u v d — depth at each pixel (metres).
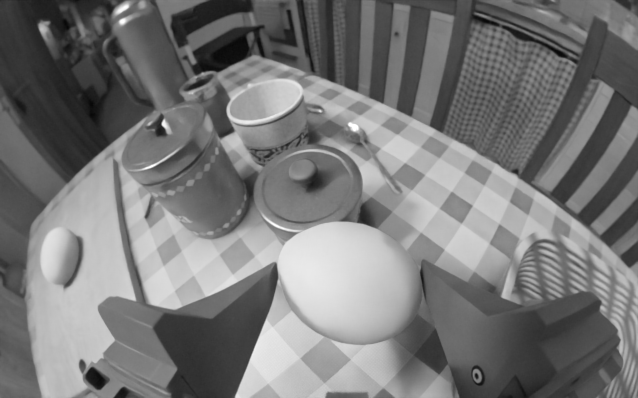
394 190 0.271
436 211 0.249
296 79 0.465
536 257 0.144
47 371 0.104
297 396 0.150
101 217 0.274
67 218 0.282
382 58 0.504
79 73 2.576
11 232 0.608
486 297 0.067
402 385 0.147
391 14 0.421
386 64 0.507
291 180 0.186
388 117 0.359
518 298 0.168
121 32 0.254
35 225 0.306
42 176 1.033
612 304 0.092
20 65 0.425
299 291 0.097
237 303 0.080
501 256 0.203
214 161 0.207
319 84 0.445
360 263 0.095
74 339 0.151
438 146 0.310
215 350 0.063
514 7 0.556
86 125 1.104
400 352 0.166
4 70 0.304
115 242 0.244
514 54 0.692
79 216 0.281
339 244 0.101
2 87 0.303
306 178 0.164
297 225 0.160
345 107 0.386
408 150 0.311
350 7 0.474
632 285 0.075
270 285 0.108
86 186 0.328
